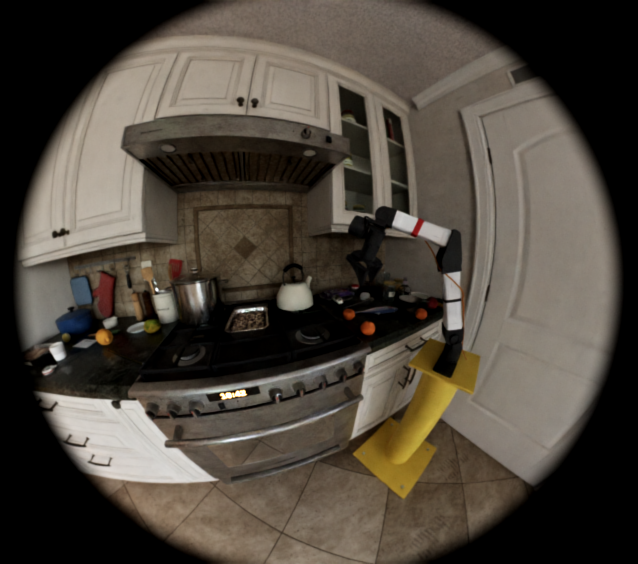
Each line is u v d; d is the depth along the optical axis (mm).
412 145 840
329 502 400
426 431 457
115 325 486
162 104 275
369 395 659
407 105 708
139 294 639
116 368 264
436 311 748
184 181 557
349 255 563
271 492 439
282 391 405
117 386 212
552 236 281
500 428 402
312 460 540
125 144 197
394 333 585
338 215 706
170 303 627
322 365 425
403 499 355
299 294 753
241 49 293
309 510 358
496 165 429
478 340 642
